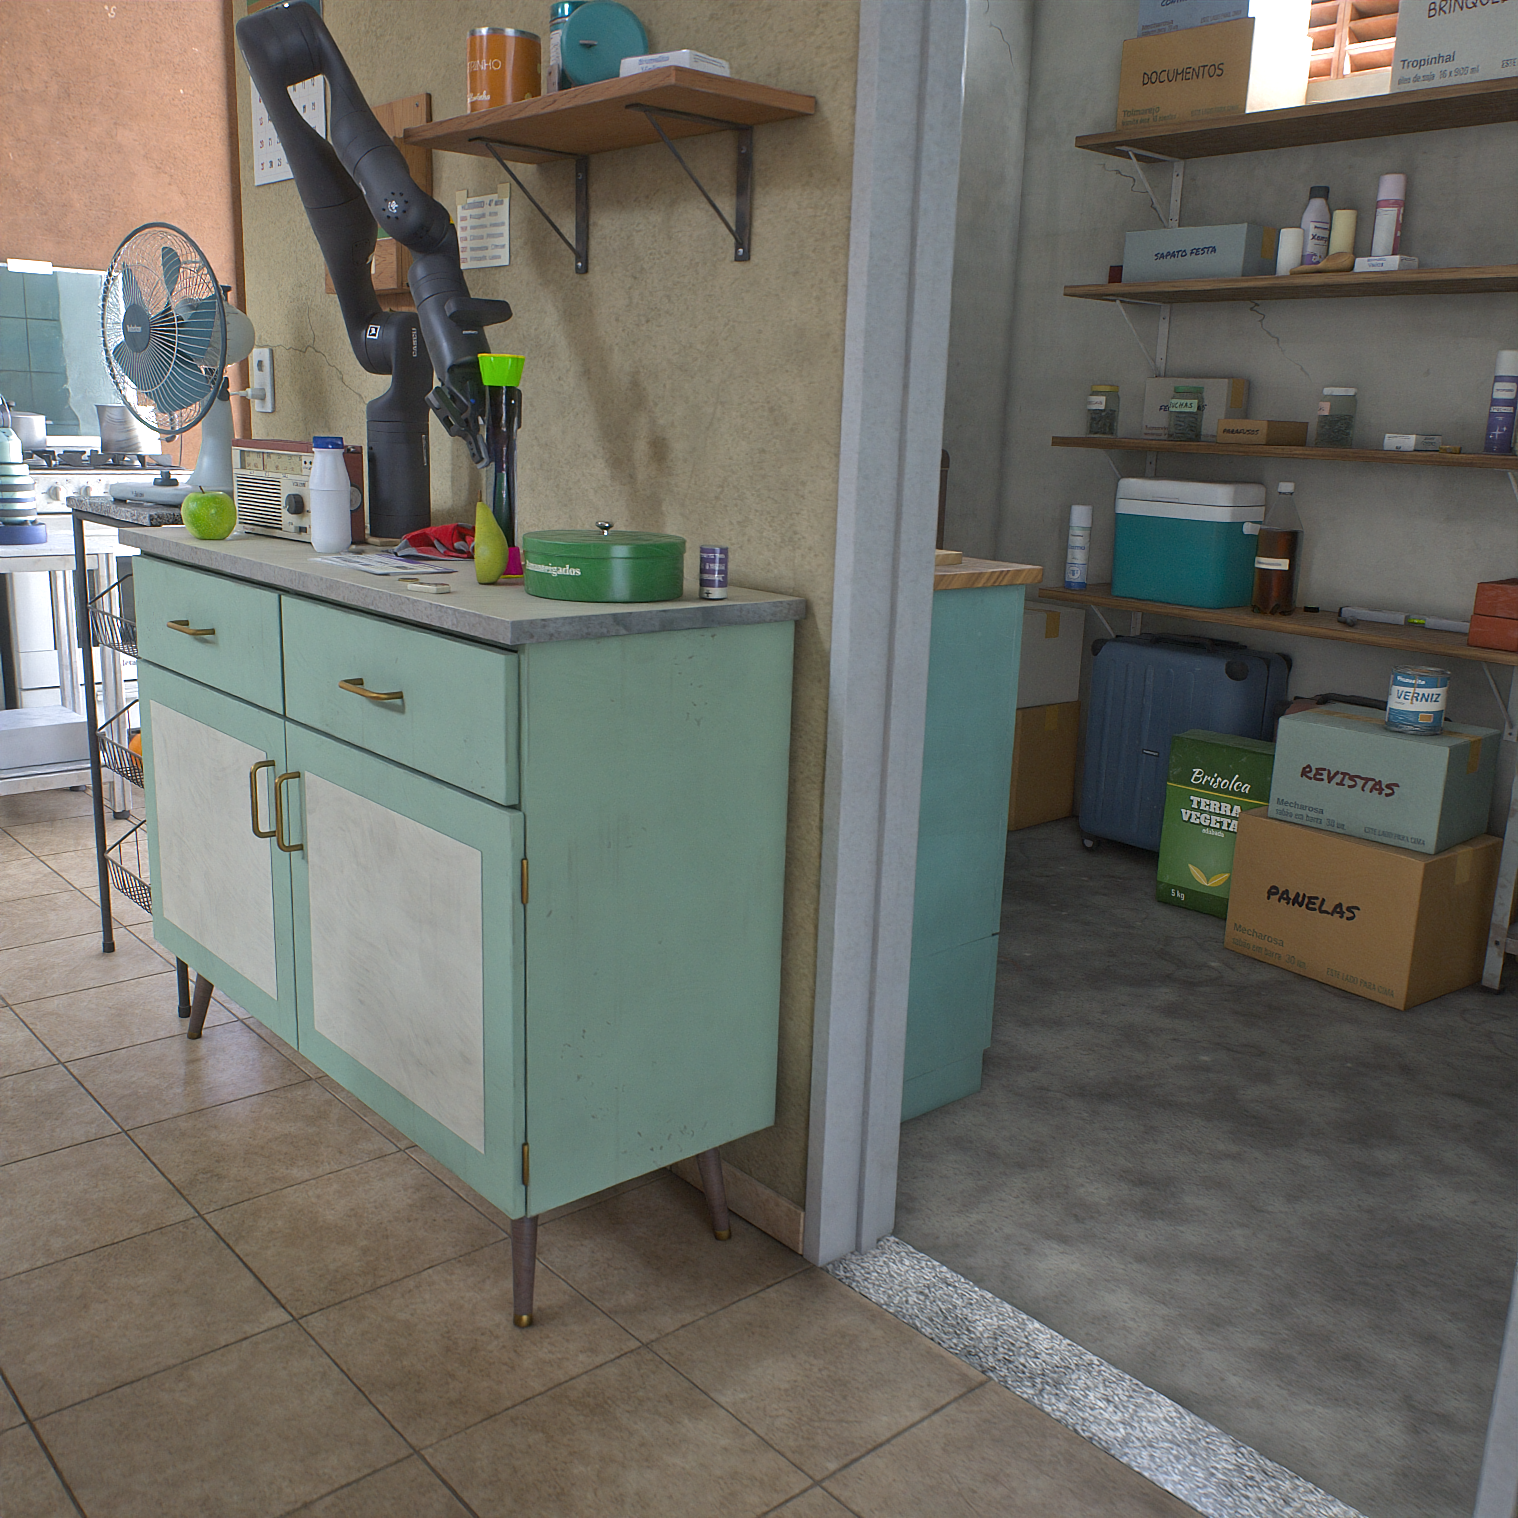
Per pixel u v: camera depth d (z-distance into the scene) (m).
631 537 1.711
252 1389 1.648
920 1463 1.569
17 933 2.992
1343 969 2.932
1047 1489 1.537
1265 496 3.620
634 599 1.668
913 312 1.677
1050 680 3.993
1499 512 3.212
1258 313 3.572
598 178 1.981
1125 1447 1.604
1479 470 3.232
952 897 2.295
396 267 2.286
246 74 2.739
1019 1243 1.995
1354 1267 1.966
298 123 1.966
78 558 2.729
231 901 2.211
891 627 1.766
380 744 1.779
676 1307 1.825
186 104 4.584
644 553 1.660
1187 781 3.347
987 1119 2.345
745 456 1.831
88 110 4.409
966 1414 1.648
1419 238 3.265
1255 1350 1.782
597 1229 1.992
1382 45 3.298
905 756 1.835
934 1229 2.022
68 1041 2.507
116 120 4.464
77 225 4.451
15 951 2.897
